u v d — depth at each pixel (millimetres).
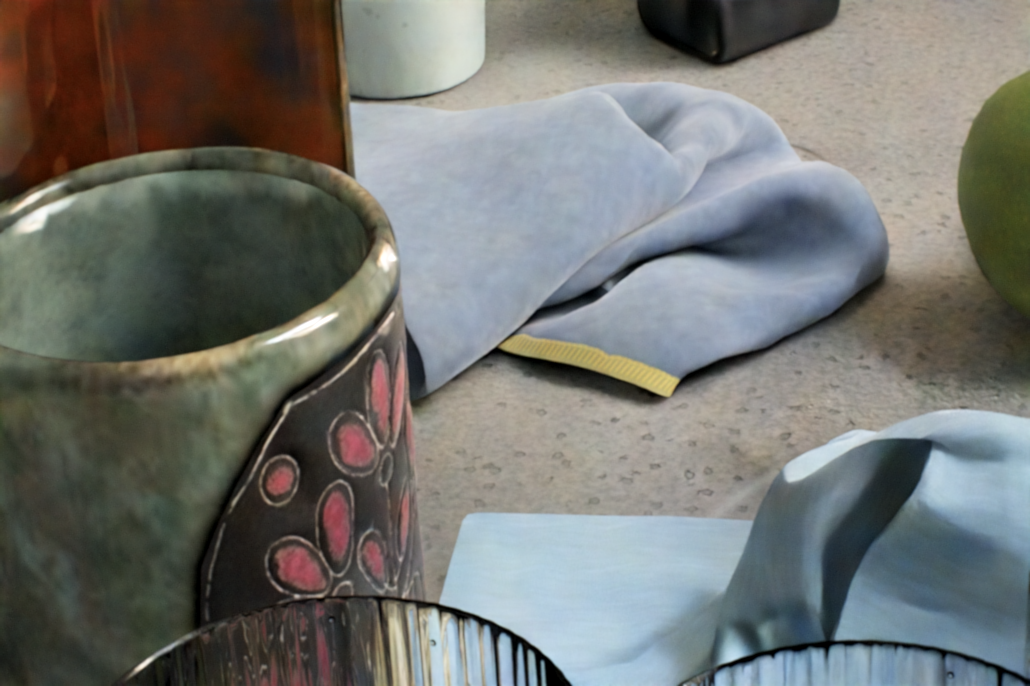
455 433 622
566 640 541
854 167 738
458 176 673
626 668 499
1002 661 470
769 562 494
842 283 654
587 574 562
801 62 808
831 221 670
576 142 668
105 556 426
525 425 623
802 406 622
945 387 625
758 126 728
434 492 599
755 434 612
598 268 663
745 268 678
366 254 443
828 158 744
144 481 419
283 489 427
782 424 615
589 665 532
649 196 669
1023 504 469
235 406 417
